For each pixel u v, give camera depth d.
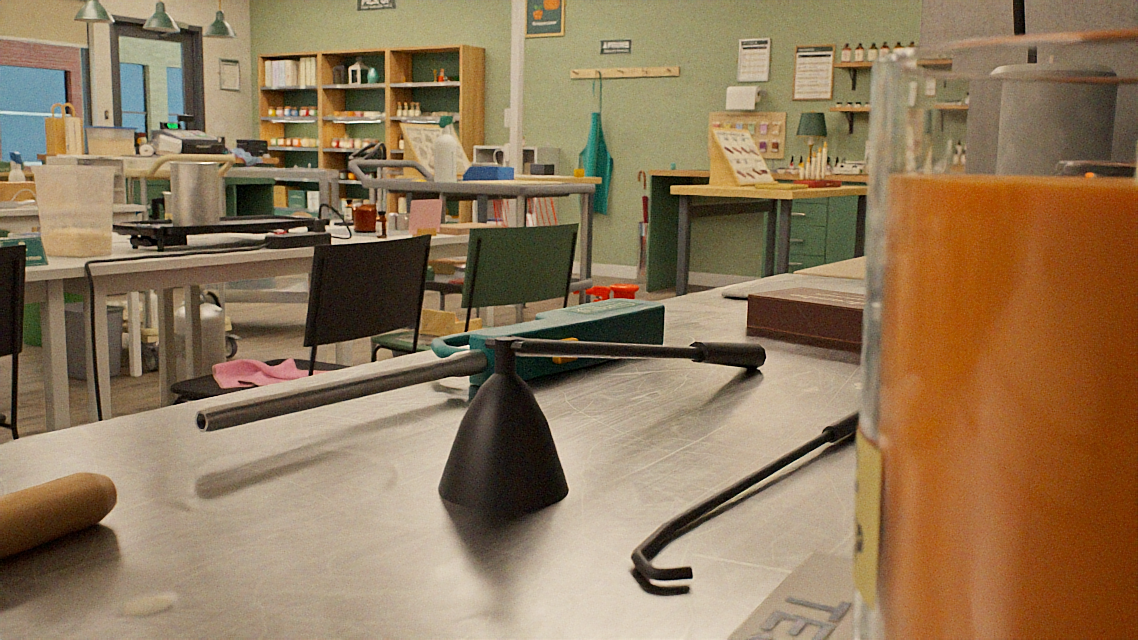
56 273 2.184
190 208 2.658
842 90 7.548
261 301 5.626
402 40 9.728
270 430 0.362
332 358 5.095
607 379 0.456
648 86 8.394
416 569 0.244
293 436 0.355
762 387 0.447
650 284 7.862
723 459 0.339
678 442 0.358
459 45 8.975
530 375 0.448
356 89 10.094
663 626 0.218
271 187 8.062
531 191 3.511
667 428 0.376
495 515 0.282
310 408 0.361
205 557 0.249
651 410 0.402
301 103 10.520
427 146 5.907
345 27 10.097
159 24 7.322
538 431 0.294
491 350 0.430
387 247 2.332
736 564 0.252
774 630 0.198
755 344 0.482
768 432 0.374
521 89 6.752
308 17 10.349
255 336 5.644
